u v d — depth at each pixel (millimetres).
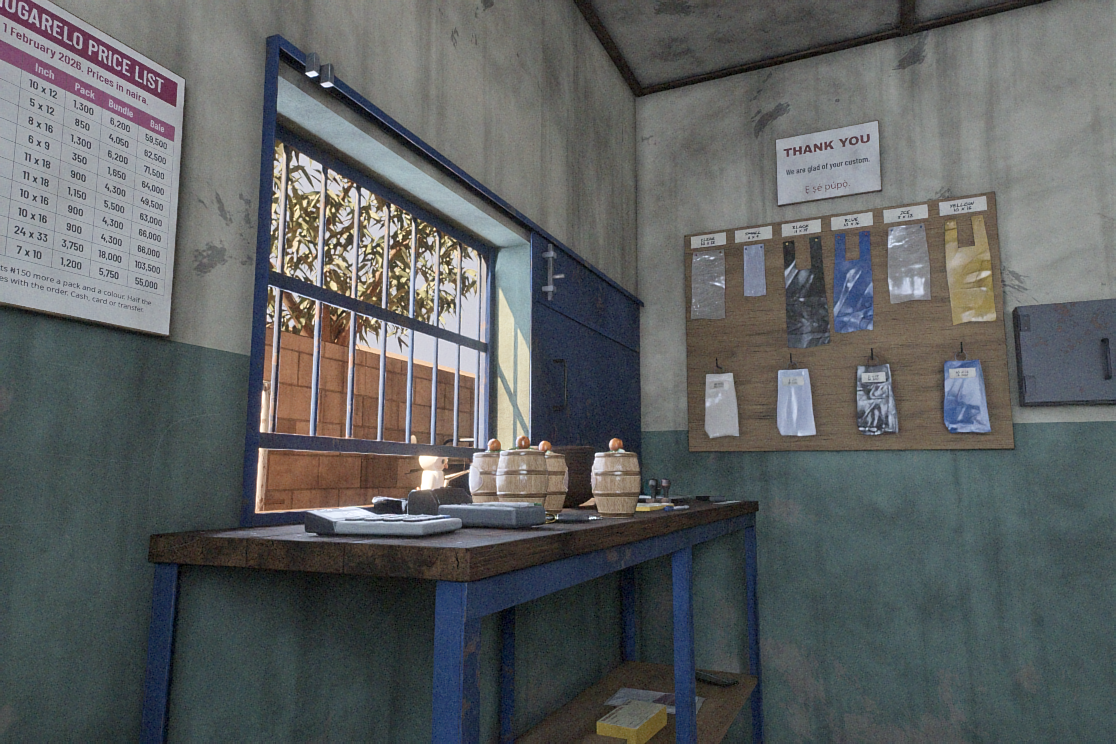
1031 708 2186
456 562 733
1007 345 2317
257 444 1048
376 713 1299
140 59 929
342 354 5455
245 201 1088
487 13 1820
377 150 1421
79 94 856
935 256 2417
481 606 760
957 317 2366
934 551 2330
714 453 2649
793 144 2652
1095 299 2241
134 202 909
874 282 2483
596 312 2366
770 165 2693
